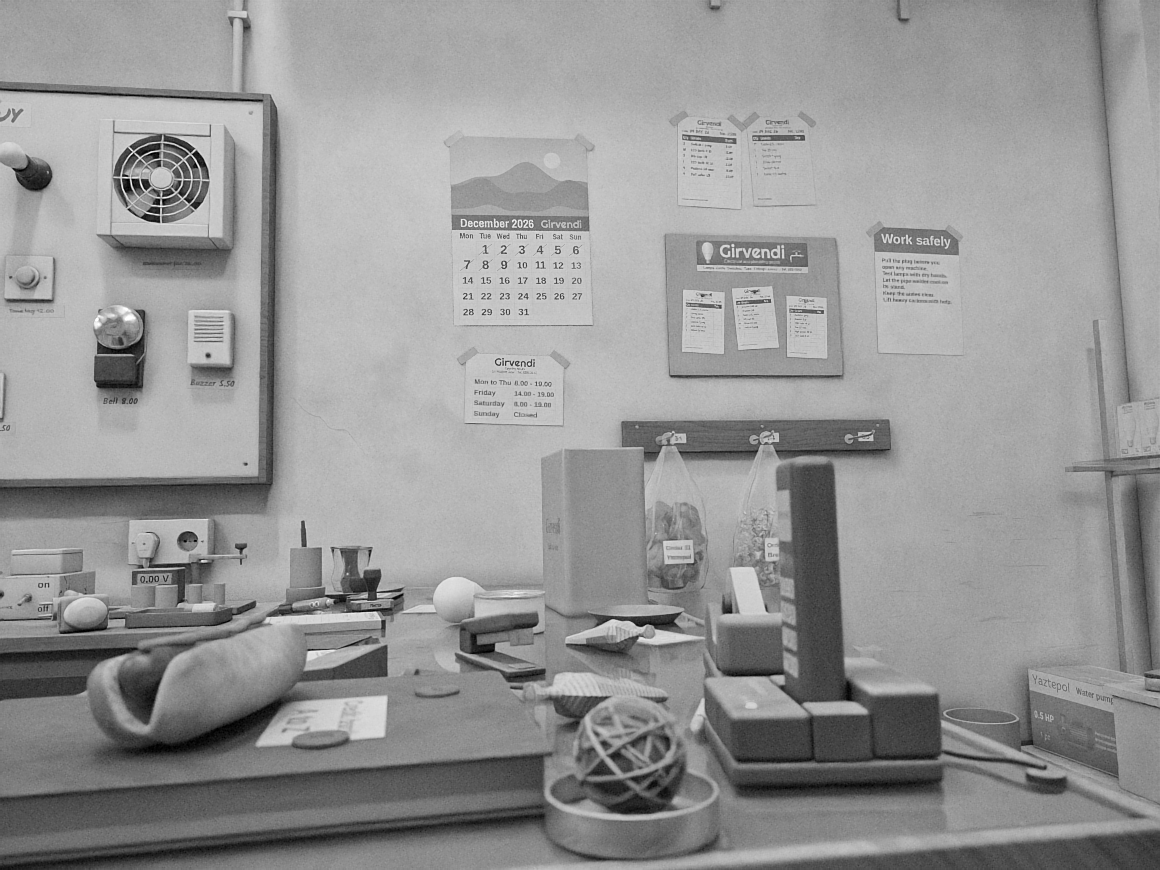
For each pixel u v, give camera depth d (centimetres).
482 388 181.0
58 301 165.5
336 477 175.1
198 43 179.6
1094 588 196.5
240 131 173.6
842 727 42.0
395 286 180.6
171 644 42.2
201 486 171.3
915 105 201.9
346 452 175.9
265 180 172.7
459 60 187.3
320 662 63.1
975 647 191.1
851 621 187.6
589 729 36.5
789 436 187.3
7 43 174.2
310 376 176.3
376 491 176.0
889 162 199.5
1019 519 195.5
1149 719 151.4
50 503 167.1
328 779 37.4
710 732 49.3
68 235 167.0
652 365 186.8
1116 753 164.6
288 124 180.7
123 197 166.6
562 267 185.9
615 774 35.3
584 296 186.0
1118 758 158.7
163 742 39.4
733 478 186.9
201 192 167.1
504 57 188.8
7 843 34.6
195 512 170.7
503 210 185.3
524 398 182.0
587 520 117.2
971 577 192.5
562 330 184.7
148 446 165.3
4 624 140.1
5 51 174.0
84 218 167.7
